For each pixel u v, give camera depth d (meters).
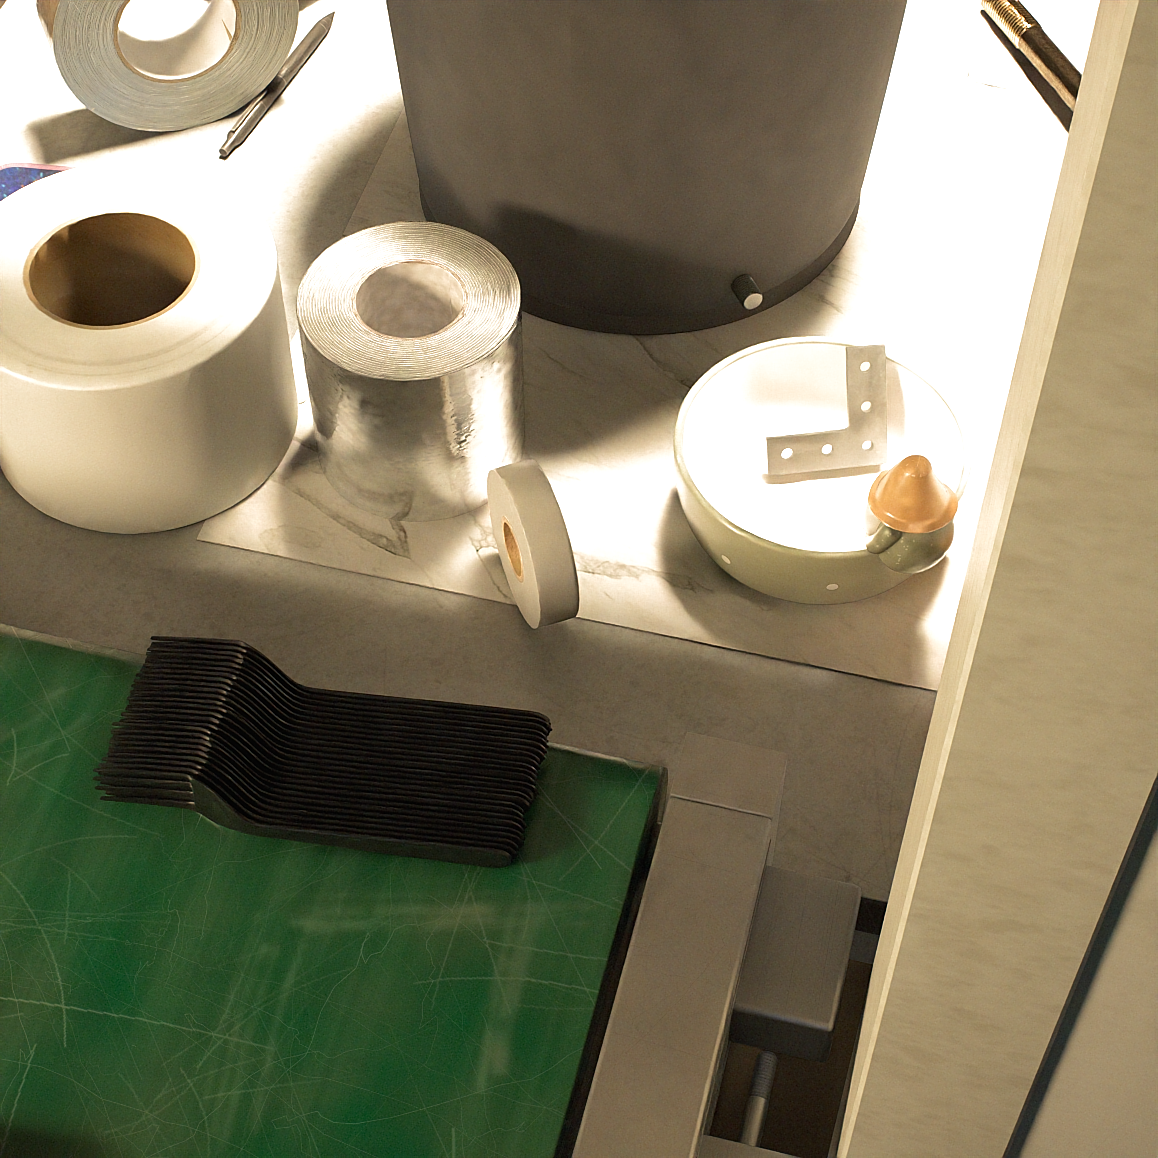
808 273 1.109
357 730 0.792
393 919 0.757
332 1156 0.701
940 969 0.547
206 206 0.999
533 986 0.740
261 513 1.018
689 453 1.002
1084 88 0.418
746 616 0.979
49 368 0.933
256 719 0.785
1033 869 0.499
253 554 1.004
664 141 0.977
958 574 0.994
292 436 1.045
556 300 1.085
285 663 0.964
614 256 1.044
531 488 0.928
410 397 0.945
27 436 0.968
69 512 1.003
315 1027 0.730
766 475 1.024
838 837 0.905
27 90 1.223
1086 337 0.364
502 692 0.954
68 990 0.739
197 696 0.789
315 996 0.738
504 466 0.949
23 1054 0.724
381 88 1.223
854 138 1.046
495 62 0.964
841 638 0.970
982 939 0.530
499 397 0.974
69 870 0.770
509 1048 0.725
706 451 1.019
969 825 0.491
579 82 0.952
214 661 0.798
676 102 0.957
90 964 0.746
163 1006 0.735
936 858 0.506
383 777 0.778
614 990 0.788
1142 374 0.367
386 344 0.951
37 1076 0.719
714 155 0.989
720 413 1.021
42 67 1.236
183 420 0.957
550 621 0.946
